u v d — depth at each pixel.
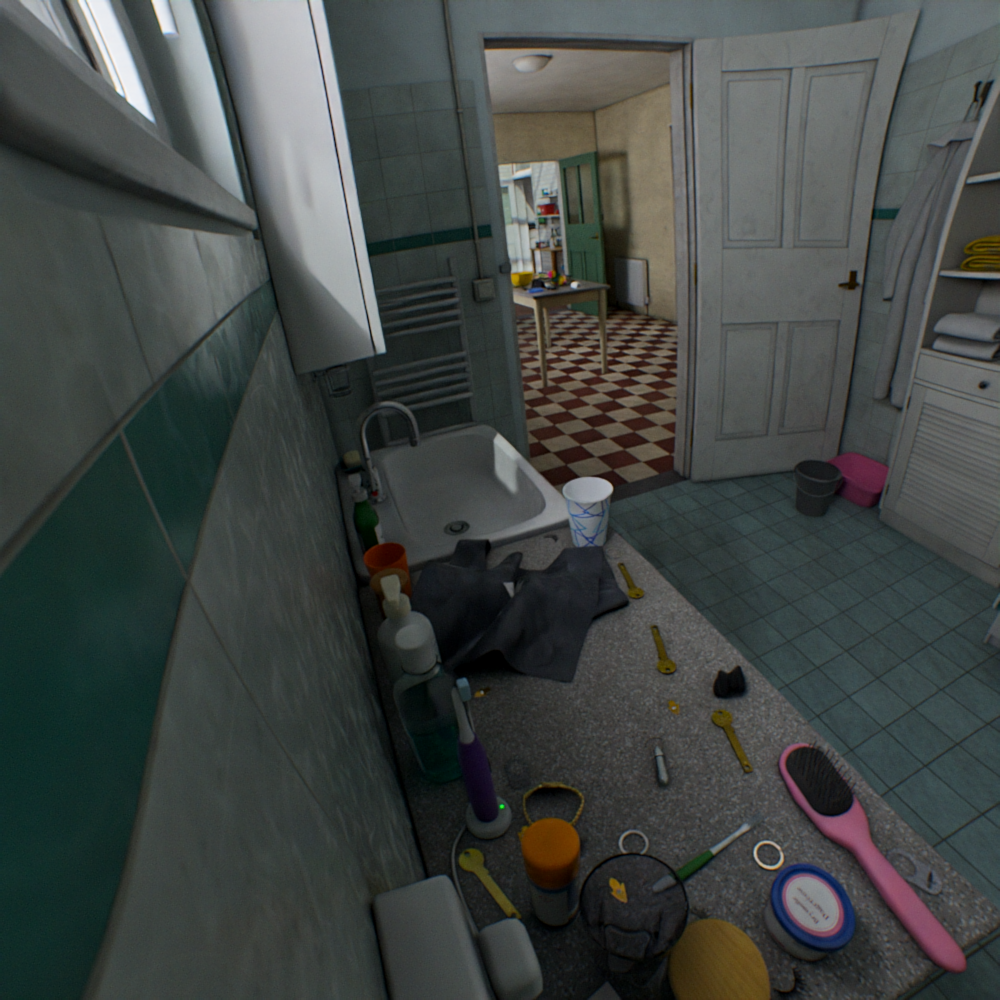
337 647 0.447
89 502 0.096
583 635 0.788
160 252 0.181
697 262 2.232
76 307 0.105
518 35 1.593
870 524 2.260
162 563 0.128
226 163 0.565
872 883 0.421
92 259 0.117
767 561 2.156
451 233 1.875
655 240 5.917
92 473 0.100
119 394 0.123
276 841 0.142
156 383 0.154
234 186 0.582
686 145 2.009
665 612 0.808
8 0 0.240
